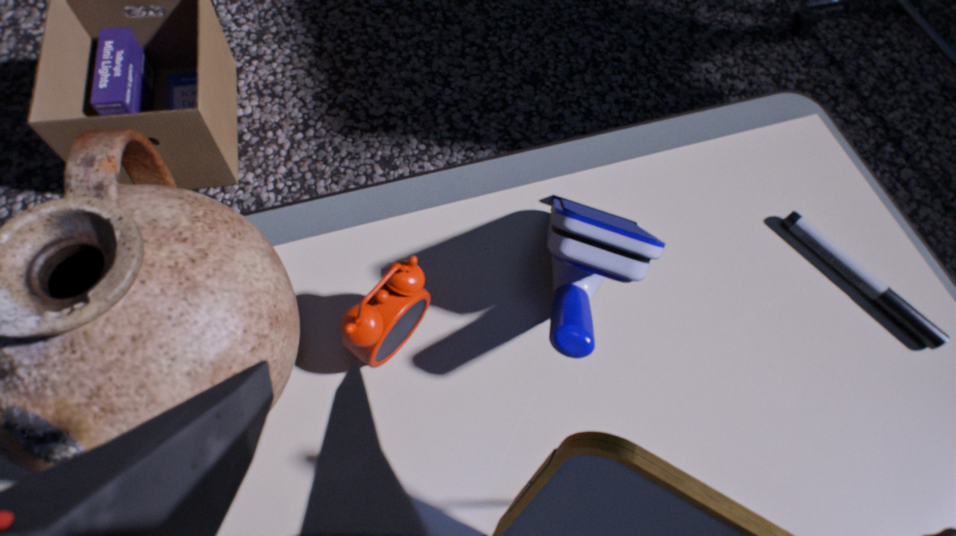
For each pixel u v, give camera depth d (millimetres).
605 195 427
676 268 405
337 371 349
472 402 349
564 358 367
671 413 358
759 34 1587
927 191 1393
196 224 256
